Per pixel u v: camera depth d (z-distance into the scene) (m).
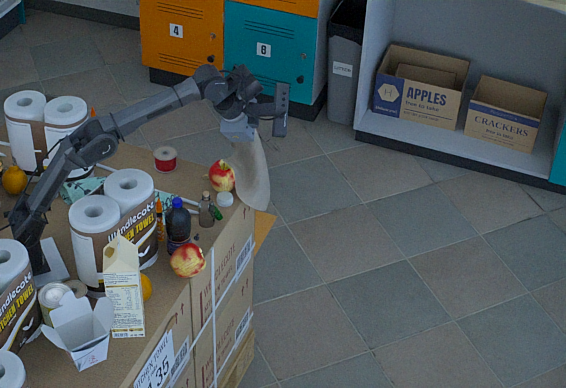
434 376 2.750
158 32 3.704
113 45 4.223
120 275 1.744
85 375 1.782
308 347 2.826
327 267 3.117
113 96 3.880
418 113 3.616
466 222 3.336
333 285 3.049
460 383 2.730
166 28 3.676
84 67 4.059
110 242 1.775
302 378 2.726
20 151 2.187
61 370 1.787
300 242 3.210
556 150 3.329
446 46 3.779
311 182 3.479
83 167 1.855
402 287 3.055
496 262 3.172
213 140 3.660
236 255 2.323
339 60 3.579
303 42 3.482
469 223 3.336
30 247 1.923
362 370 2.760
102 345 1.758
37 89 3.903
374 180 3.507
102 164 2.328
